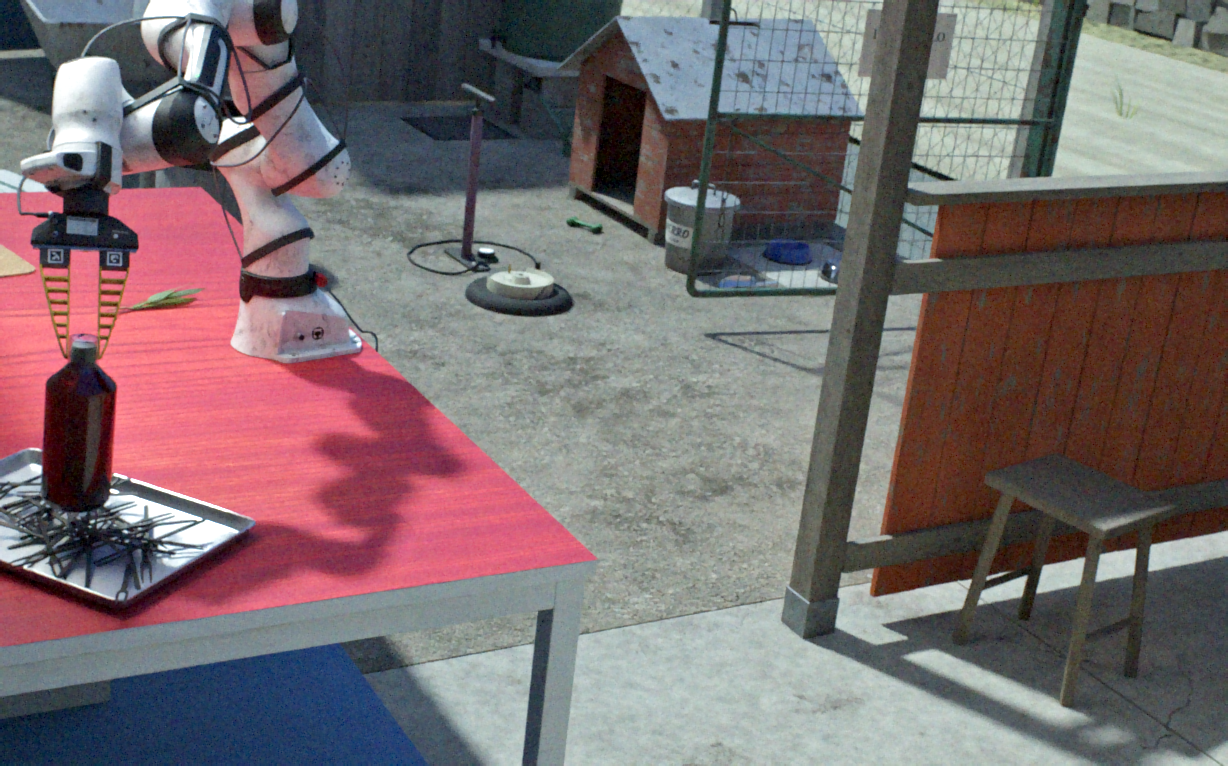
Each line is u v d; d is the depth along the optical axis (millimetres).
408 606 2310
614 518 4396
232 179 2942
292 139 2854
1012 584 4289
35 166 2203
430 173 7382
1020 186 3746
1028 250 3852
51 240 2235
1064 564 4429
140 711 2932
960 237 3737
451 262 6247
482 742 3384
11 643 2052
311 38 8190
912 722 3627
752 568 4216
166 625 2136
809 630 3911
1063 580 4341
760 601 4063
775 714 3598
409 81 8514
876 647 3913
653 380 5348
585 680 3643
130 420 2692
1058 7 6010
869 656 3871
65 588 2167
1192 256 4097
